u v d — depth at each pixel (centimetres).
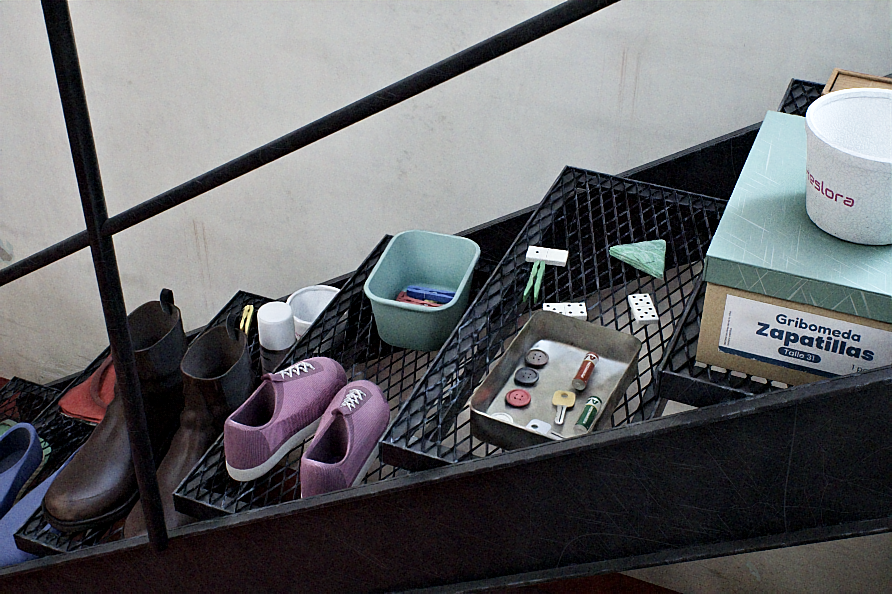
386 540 137.3
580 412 132.9
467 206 189.2
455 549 133.6
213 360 176.0
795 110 146.5
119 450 171.4
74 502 166.6
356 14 178.1
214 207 210.1
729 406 108.0
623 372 137.9
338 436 148.9
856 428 104.6
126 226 121.2
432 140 185.0
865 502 108.5
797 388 104.8
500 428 126.9
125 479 170.7
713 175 164.2
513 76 173.6
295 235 206.4
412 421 132.7
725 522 116.2
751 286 104.0
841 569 199.9
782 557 203.5
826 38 153.5
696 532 118.4
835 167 101.2
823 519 111.4
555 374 137.6
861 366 104.7
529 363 138.4
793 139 118.5
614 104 169.9
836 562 199.5
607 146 173.9
